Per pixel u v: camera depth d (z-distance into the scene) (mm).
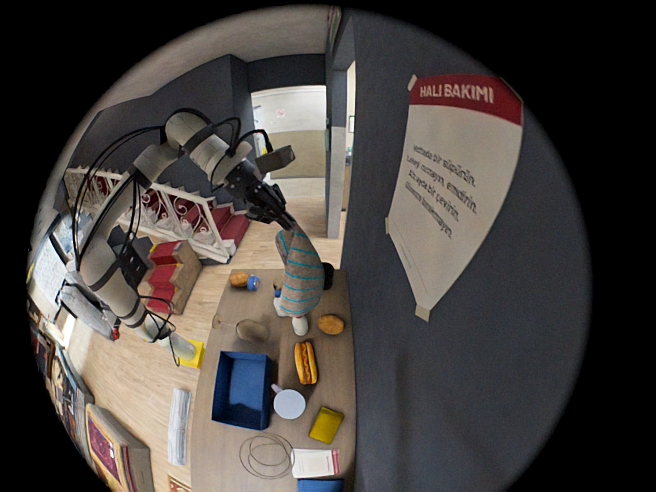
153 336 449
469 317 116
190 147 199
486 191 78
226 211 2434
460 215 120
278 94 2270
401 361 251
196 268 2042
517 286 62
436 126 106
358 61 205
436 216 161
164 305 1601
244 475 328
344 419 471
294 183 3901
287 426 461
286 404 426
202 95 1035
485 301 97
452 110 68
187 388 1235
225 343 643
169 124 145
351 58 435
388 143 250
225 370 548
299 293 445
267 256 2258
